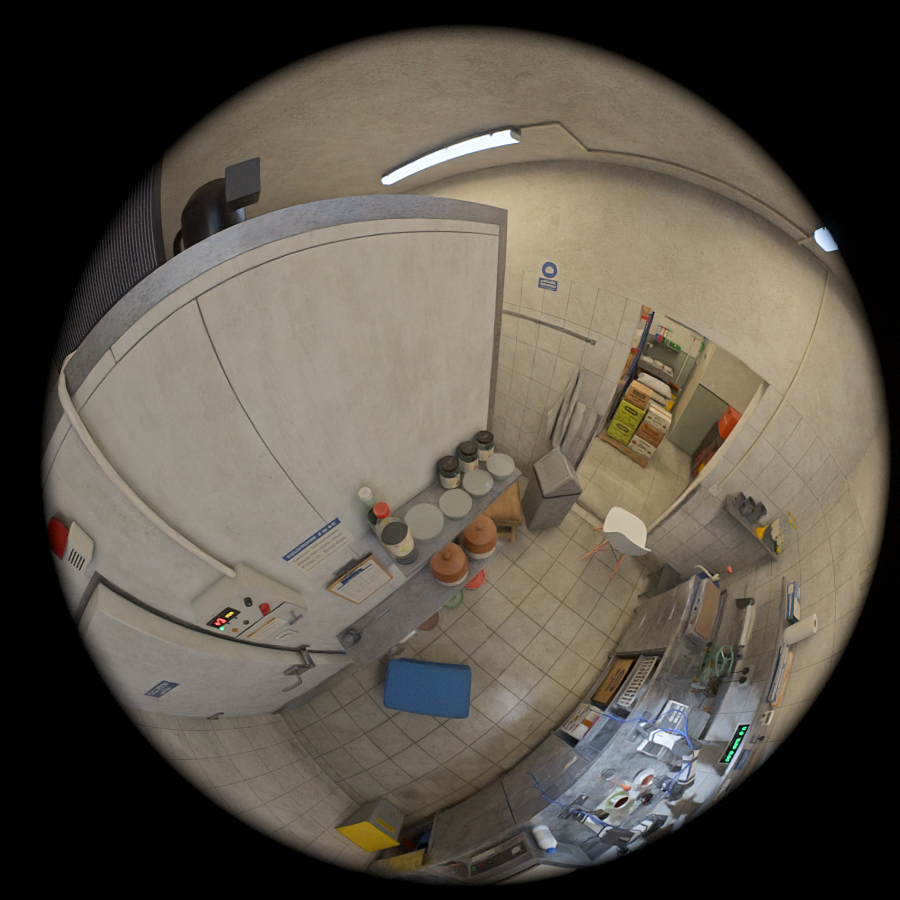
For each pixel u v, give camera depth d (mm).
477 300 552
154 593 171
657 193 486
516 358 2010
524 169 856
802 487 465
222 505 322
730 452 954
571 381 1664
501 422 2625
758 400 687
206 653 261
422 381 586
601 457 3022
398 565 670
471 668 1476
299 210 177
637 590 1807
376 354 451
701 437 2759
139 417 127
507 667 1473
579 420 1798
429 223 336
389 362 485
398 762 811
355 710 1120
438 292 462
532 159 740
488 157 786
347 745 848
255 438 338
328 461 499
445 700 1094
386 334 440
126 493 111
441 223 351
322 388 402
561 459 1871
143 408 131
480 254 464
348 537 682
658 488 2640
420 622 1087
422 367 560
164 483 198
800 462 468
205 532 299
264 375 301
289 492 451
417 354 527
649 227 680
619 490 2648
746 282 425
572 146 466
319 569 647
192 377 195
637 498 2554
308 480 479
